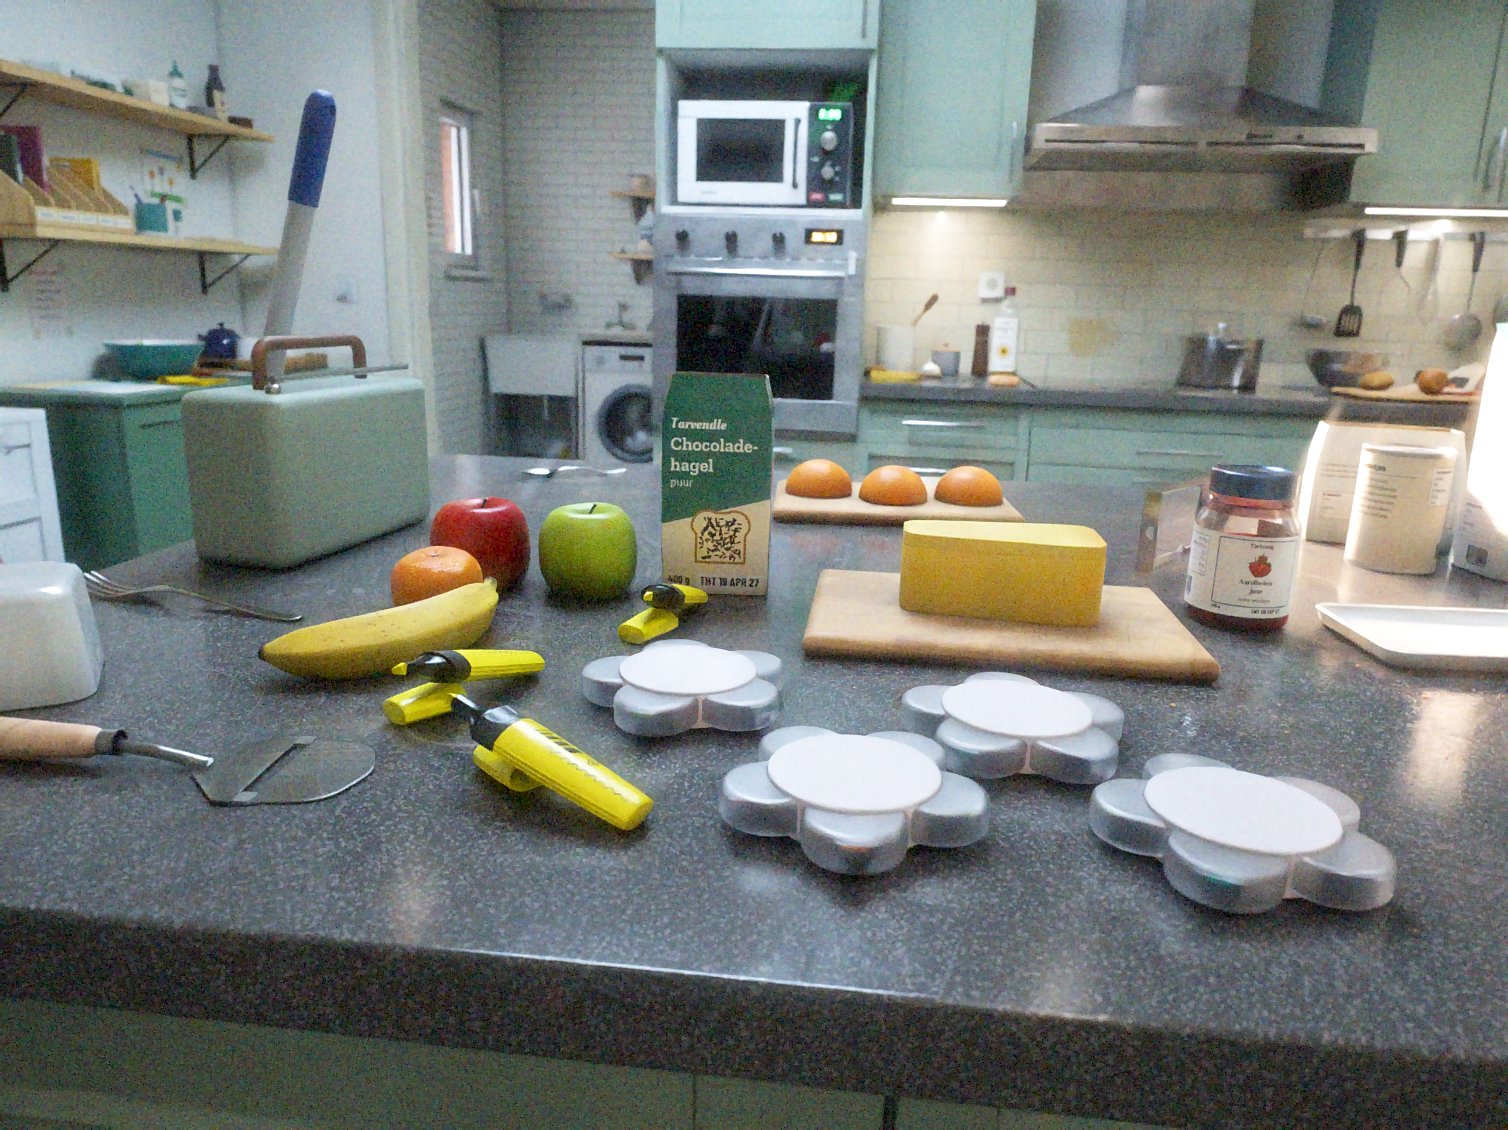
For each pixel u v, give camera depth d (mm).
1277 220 3316
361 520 928
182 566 850
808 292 2941
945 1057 353
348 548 925
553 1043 370
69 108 2953
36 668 560
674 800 482
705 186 2961
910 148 3101
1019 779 514
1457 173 2947
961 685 575
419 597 709
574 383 6007
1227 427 2918
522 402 6579
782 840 449
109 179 3119
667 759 524
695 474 792
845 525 1083
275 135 3632
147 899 392
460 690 570
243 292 3780
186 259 3480
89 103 2897
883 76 3055
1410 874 437
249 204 3701
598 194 6222
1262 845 412
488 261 6097
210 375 3250
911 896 410
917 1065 355
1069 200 3377
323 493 872
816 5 2792
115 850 425
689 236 2943
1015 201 3397
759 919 391
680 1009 361
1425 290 3313
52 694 565
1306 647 732
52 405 2654
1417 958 380
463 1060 402
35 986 391
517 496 1183
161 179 3338
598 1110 400
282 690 598
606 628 726
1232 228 3337
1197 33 2986
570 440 6601
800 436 3084
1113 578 903
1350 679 670
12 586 564
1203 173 3312
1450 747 568
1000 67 3020
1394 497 939
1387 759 550
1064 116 2925
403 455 985
